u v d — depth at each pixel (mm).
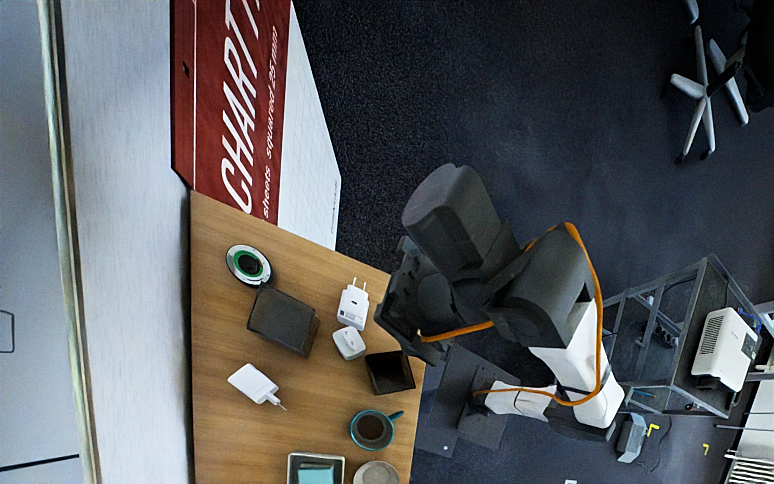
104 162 260
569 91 1272
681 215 1868
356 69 906
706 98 1544
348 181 984
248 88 453
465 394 737
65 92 204
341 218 1005
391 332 315
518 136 1221
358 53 897
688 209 1886
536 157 1287
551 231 208
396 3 905
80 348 242
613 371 1237
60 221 216
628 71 1388
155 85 307
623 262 1728
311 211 774
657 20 1386
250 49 442
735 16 1628
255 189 516
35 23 184
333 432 552
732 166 1994
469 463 1581
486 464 1640
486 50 1069
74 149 232
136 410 337
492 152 1189
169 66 323
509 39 1095
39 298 209
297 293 463
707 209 1985
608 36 1287
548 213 1396
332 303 492
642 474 2501
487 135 1160
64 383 235
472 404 719
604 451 2142
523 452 1751
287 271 449
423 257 287
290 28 538
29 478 214
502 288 235
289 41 542
